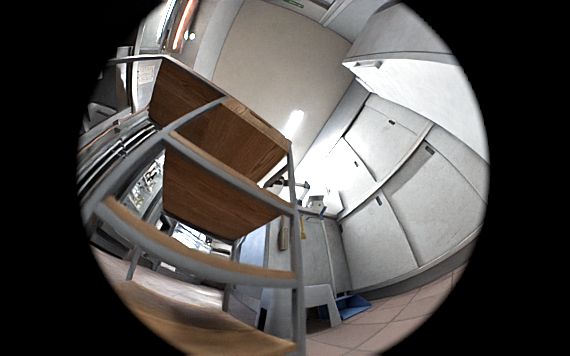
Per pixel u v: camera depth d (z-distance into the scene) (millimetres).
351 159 1381
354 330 198
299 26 1214
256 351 89
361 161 1227
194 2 441
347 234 1073
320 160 2015
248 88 1886
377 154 1066
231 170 336
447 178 407
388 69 480
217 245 3081
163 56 372
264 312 434
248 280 188
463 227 226
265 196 368
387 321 166
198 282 1899
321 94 1951
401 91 593
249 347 100
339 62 1564
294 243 336
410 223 588
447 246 281
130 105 445
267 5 952
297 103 2070
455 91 159
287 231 865
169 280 960
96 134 382
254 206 415
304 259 823
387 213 780
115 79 230
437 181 476
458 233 245
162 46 520
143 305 91
